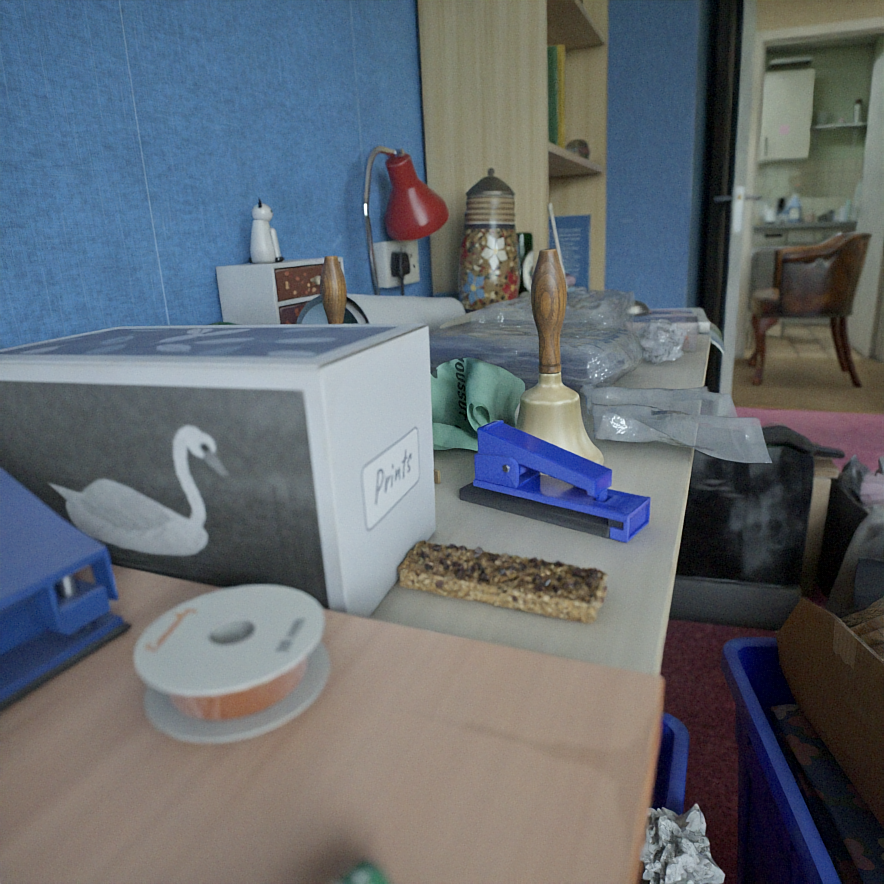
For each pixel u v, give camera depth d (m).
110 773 0.189
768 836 0.695
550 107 1.583
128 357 0.297
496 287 1.223
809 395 3.484
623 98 1.911
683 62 1.823
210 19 0.830
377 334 0.325
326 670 0.230
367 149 1.220
